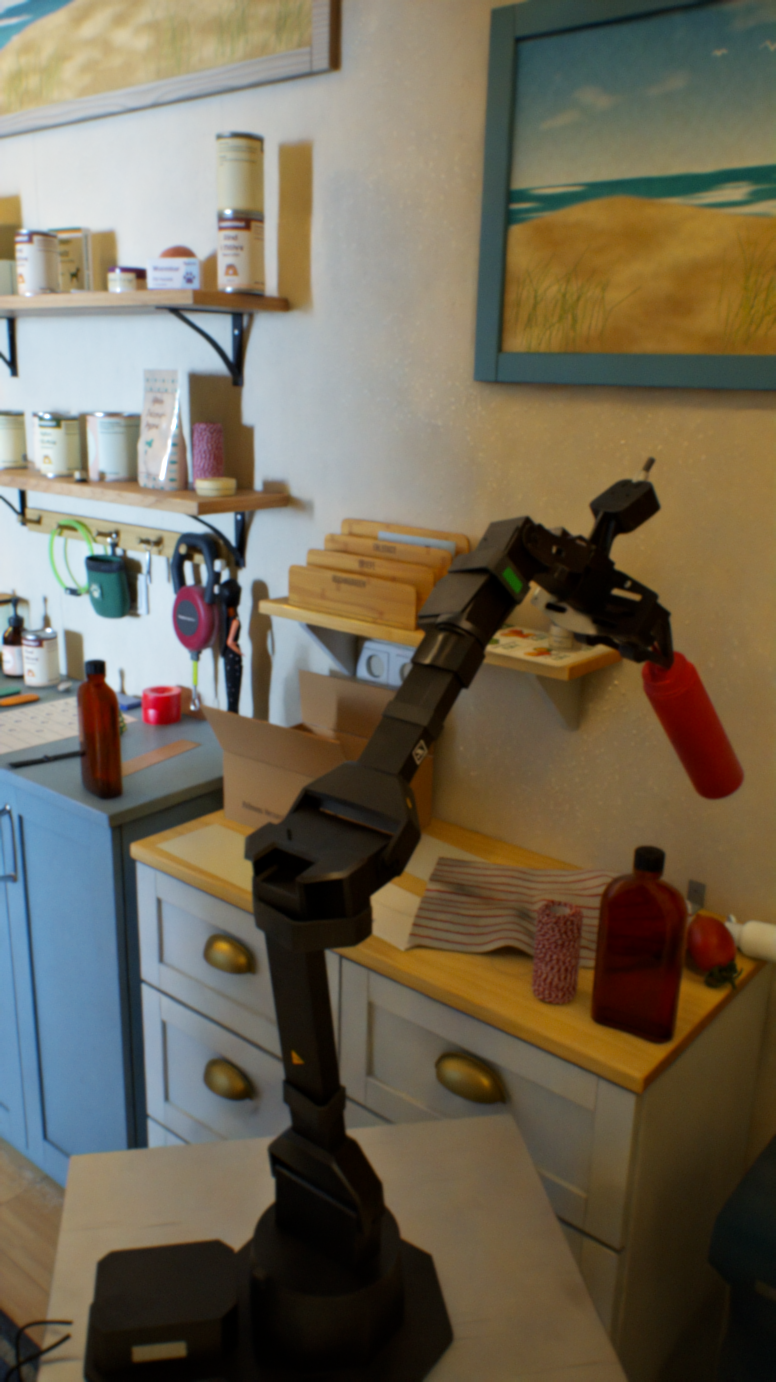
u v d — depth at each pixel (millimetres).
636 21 1277
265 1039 1517
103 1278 885
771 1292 1127
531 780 1616
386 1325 879
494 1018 1226
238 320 1801
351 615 1591
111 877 1672
